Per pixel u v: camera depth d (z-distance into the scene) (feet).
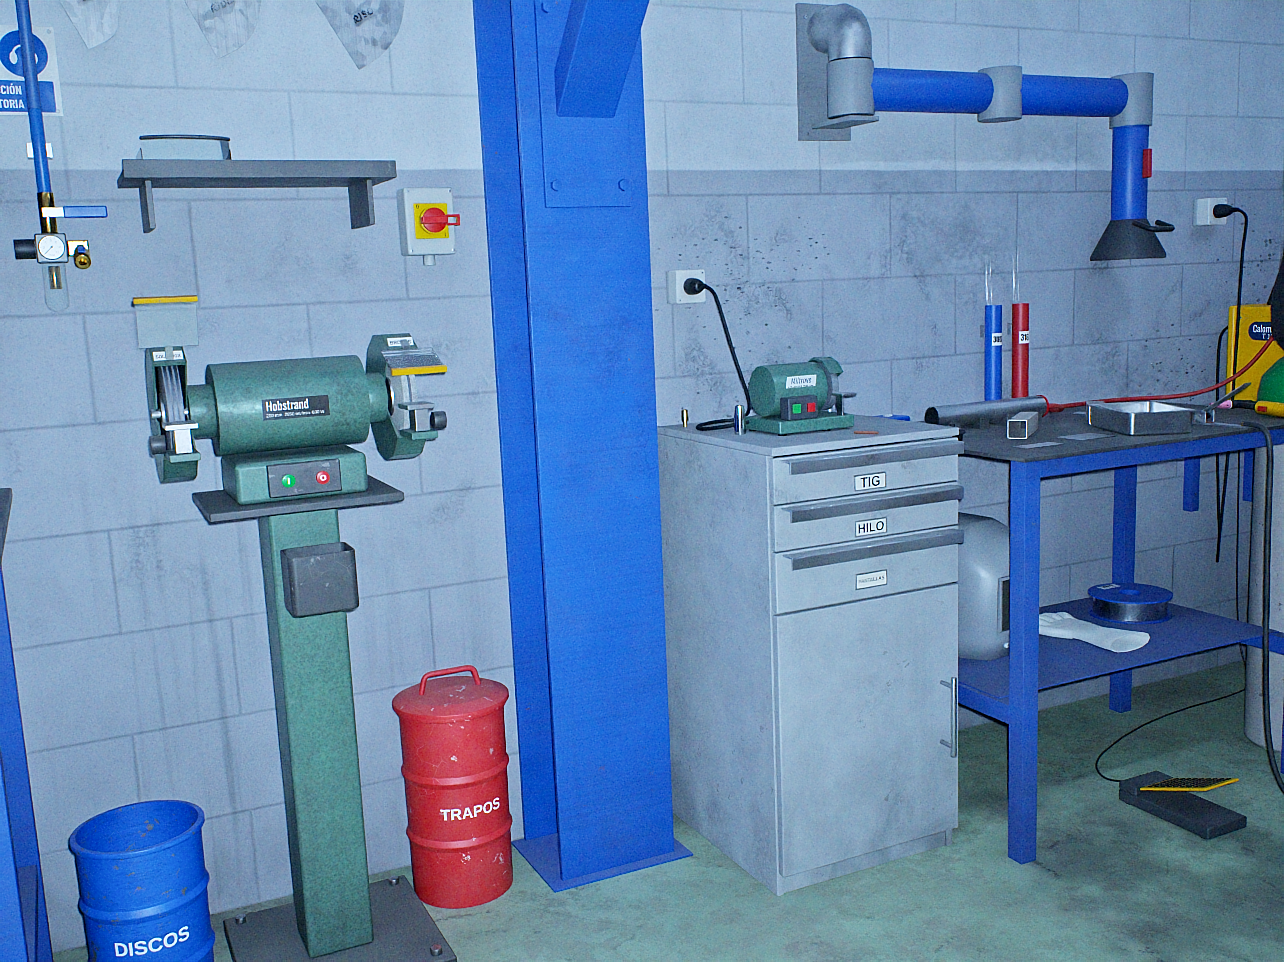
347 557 6.517
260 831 8.062
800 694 7.691
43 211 6.827
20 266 7.029
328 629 6.988
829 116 8.894
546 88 7.411
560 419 7.766
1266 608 8.535
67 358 7.197
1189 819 8.525
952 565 8.097
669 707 9.072
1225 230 11.264
